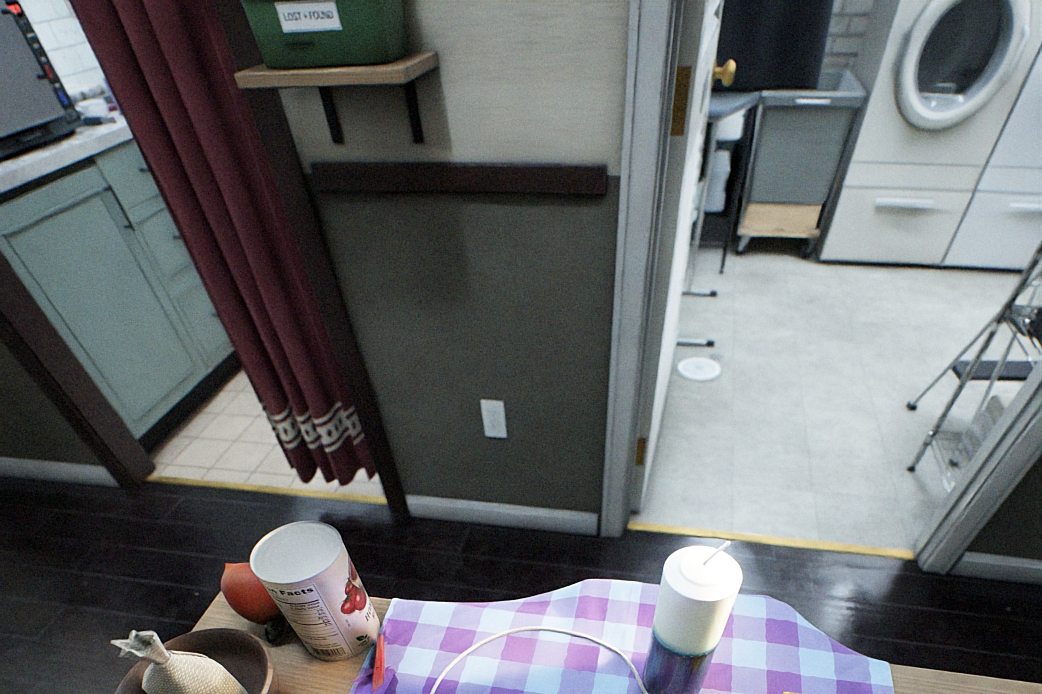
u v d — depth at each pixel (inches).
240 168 48.62
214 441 91.67
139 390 84.08
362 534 76.60
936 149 106.18
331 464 72.17
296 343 60.06
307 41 35.55
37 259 67.70
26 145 67.45
